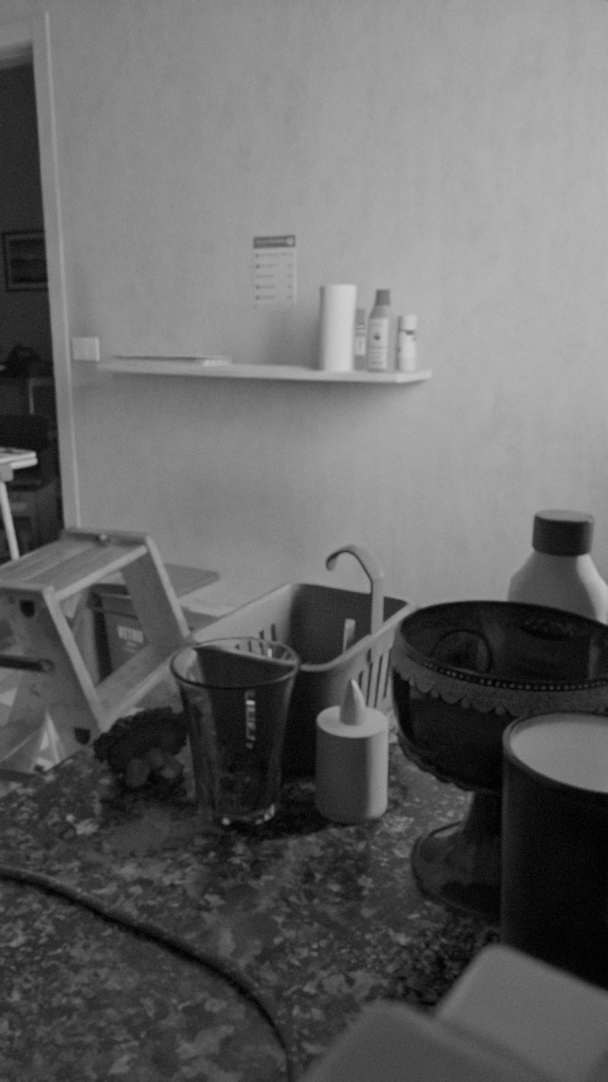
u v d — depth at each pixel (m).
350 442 2.565
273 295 2.580
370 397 2.500
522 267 2.207
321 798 0.523
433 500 2.473
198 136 2.590
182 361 2.555
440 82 2.206
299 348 2.580
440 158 2.249
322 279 2.492
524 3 2.069
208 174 2.602
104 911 0.433
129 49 2.642
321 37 2.335
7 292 5.737
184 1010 0.375
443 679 0.397
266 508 2.768
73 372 3.050
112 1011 0.374
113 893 0.452
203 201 2.631
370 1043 0.070
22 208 5.509
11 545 2.035
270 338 2.621
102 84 2.719
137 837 0.501
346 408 2.546
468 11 2.135
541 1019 0.076
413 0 2.194
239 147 2.530
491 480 2.374
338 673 0.556
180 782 0.562
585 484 2.250
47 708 1.451
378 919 0.433
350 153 2.367
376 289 2.207
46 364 5.489
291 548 2.755
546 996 0.079
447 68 2.190
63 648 1.411
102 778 0.567
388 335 2.209
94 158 2.798
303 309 2.544
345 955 0.408
